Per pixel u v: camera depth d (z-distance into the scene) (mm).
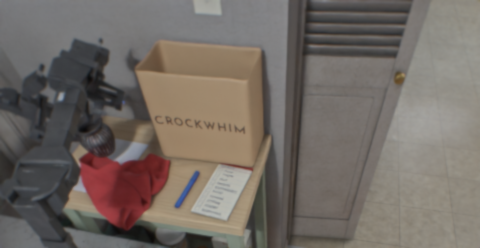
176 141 986
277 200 1373
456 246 1866
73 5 904
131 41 952
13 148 1213
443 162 2248
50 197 565
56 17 940
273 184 1303
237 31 875
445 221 1966
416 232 1926
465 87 2741
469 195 2077
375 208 2034
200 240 1657
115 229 1747
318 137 1362
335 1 971
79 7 905
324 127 1321
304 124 1319
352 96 1210
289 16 826
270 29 854
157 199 946
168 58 947
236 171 994
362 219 1988
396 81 1105
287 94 1007
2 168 1237
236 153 976
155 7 865
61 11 924
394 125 2482
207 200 931
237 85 801
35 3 920
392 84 1151
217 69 941
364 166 1463
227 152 979
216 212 906
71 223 1544
